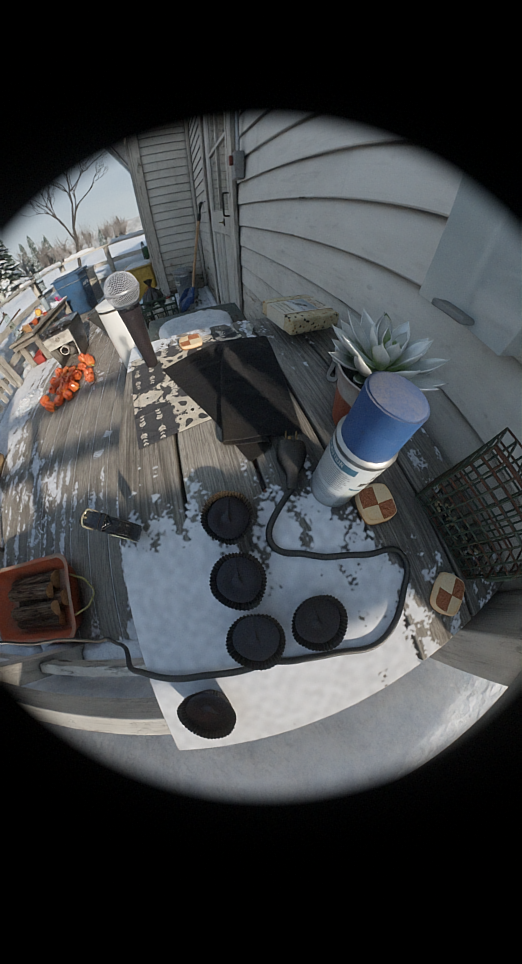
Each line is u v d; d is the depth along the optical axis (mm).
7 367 1346
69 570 729
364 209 211
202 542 205
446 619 156
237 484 238
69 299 2160
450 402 244
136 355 370
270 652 144
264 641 149
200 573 190
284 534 211
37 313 1642
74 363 1683
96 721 154
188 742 98
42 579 686
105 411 1315
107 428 1238
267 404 294
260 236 585
